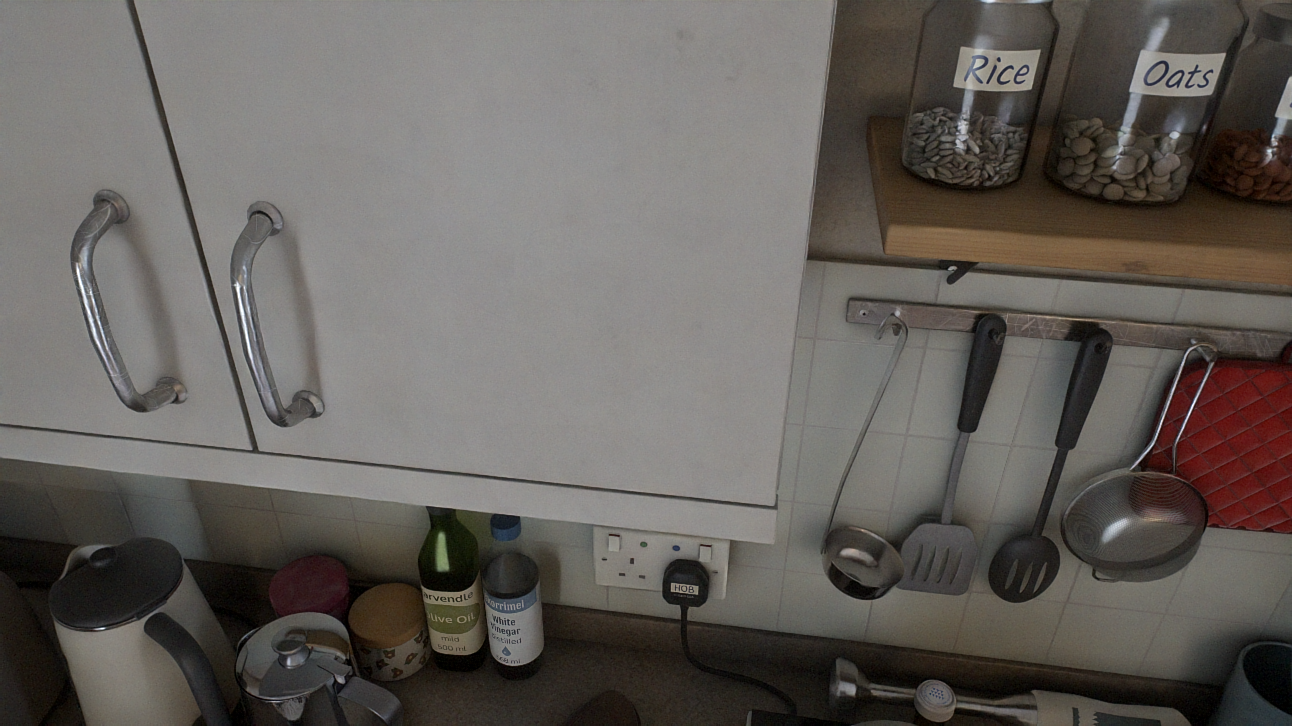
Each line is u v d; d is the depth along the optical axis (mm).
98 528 1143
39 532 1164
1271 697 979
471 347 542
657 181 468
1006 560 909
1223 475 844
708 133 451
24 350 595
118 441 628
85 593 873
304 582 1048
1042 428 864
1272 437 816
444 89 459
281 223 512
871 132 706
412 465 600
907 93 726
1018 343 820
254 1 449
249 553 1127
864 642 1054
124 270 548
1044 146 678
